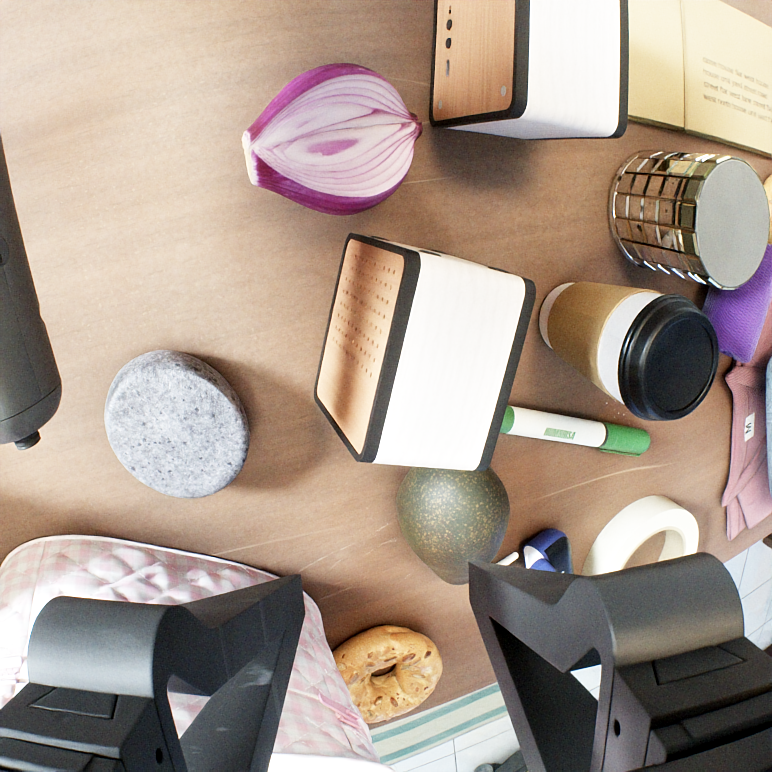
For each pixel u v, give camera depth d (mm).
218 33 259
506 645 113
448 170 322
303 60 278
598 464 427
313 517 362
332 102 242
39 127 244
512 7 219
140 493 322
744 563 1872
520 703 100
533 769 91
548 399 392
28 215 257
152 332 298
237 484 340
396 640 389
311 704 273
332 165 253
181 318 301
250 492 344
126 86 253
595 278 376
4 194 151
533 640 93
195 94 266
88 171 261
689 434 454
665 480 461
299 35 272
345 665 382
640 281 389
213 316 306
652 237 332
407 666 392
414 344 248
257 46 268
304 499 357
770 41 351
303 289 318
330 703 274
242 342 316
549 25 220
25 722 54
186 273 295
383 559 389
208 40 259
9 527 300
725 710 50
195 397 285
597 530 450
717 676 56
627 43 234
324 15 272
